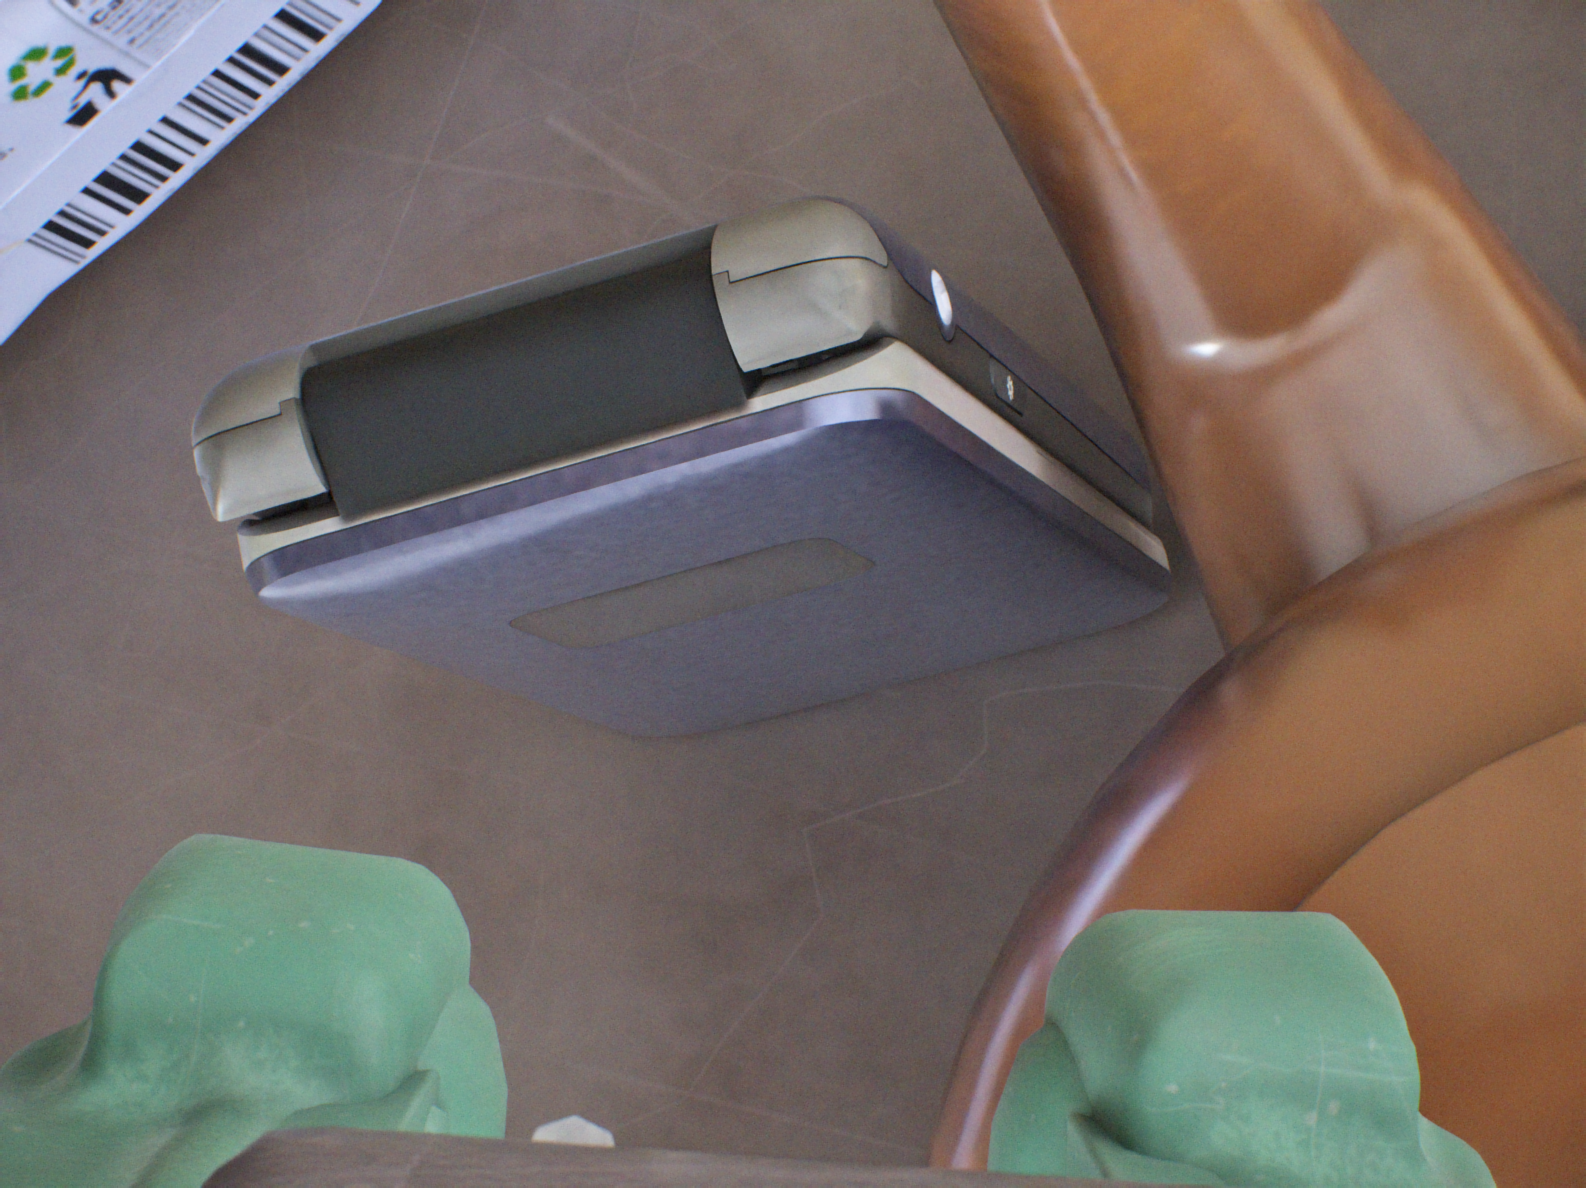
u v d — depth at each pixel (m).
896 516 0.323
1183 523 0.338
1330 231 0.319
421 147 0.422
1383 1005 0.193
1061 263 0.400
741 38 0.414
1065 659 0.395
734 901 0.400
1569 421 0.326
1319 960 0.195
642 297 0.302
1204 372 0.326
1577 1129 0.252
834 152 0.409
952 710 0.397
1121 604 0.377
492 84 0.421
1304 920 0.199
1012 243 0.402
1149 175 0.312
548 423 0.305
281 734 0.417
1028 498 0.335
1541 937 0.258
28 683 0.426
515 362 0.305
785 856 0.400
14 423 0.431
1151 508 0.385
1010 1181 0.098
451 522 0.307
